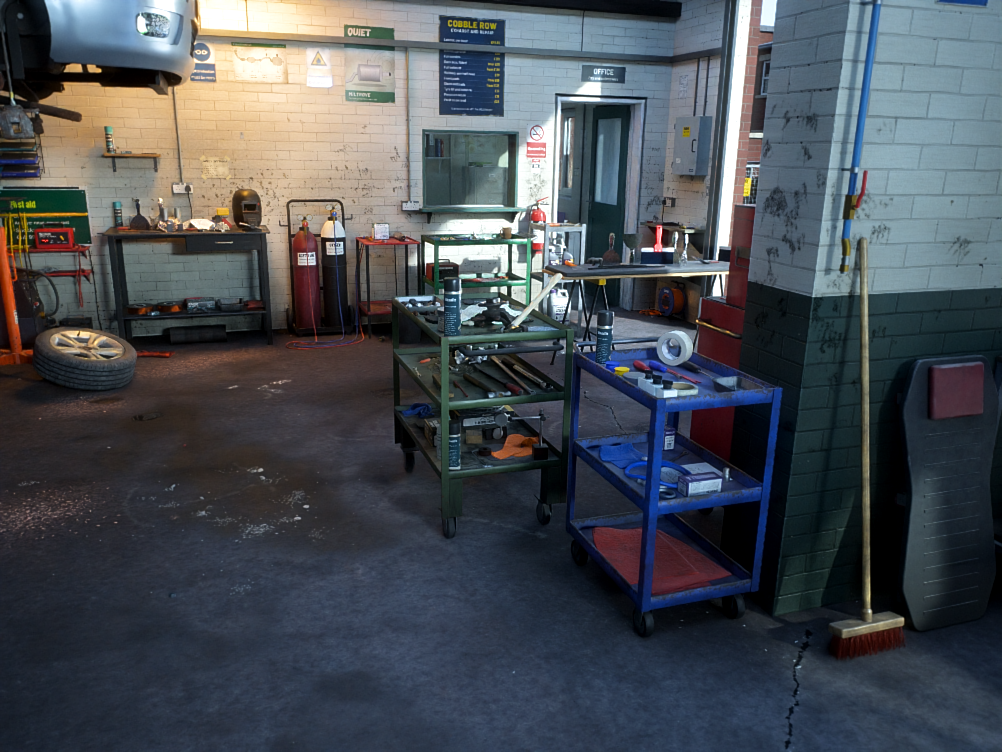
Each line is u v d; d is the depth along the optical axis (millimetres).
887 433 2743
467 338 3020
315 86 6626
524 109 7248
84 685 2382
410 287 7348
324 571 3045
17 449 4196
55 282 6396
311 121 6693
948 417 2644
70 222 6308
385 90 6815
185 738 2177
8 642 2580
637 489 2675
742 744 2191
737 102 6813
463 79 6998
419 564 3108
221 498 3657
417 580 2993
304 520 3457
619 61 7415
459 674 2462
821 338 2541
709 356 3325
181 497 3660
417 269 6752
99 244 6425
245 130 6548
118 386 5252
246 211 6151
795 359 2582
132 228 6181
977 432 2721
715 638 2667
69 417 4697
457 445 3207
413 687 2399
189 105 6368
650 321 7647
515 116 7238
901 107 2405
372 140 6892
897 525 2880
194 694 2351
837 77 2319
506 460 3353
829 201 2412
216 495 3688
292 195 6801
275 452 4217
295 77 6563
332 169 6849
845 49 2290
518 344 6651
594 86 7402
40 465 3994
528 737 2203
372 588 2933
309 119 6683
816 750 2174
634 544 3000
